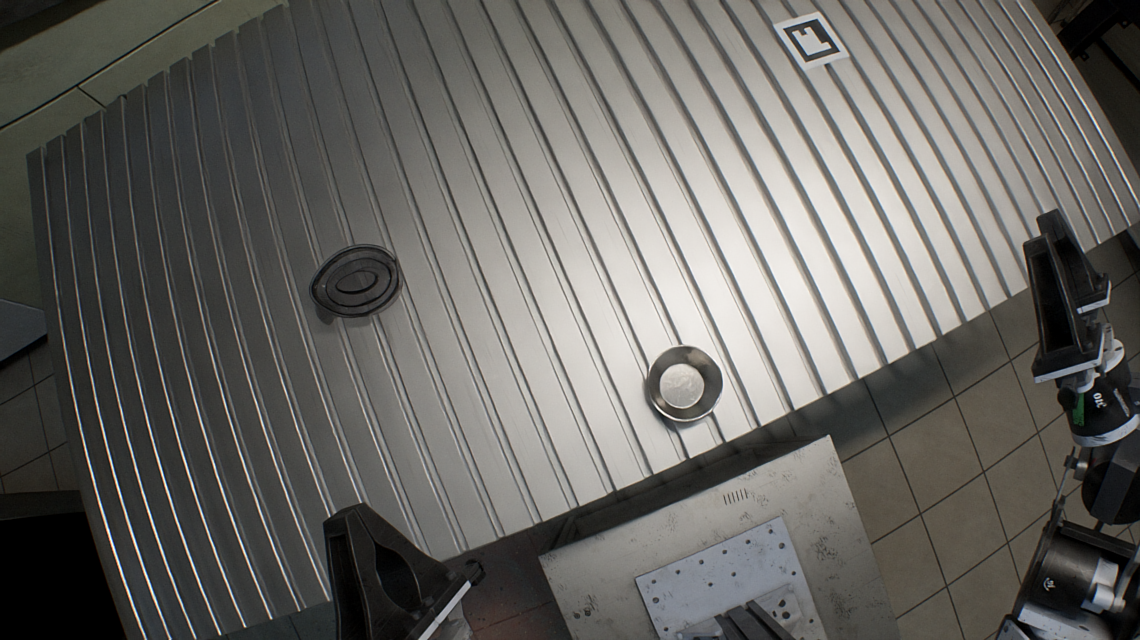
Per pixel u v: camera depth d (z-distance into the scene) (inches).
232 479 24.79
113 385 25.48
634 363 25.56
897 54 28.05
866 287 26.03
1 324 45.85
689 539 34.67
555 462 25.39
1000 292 25.98
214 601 23.85
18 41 25.69
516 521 24.55
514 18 28.33
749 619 30.61
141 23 28.74
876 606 33.79
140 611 24.00
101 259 26.57
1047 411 53.93
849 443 53.76
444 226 26.56
